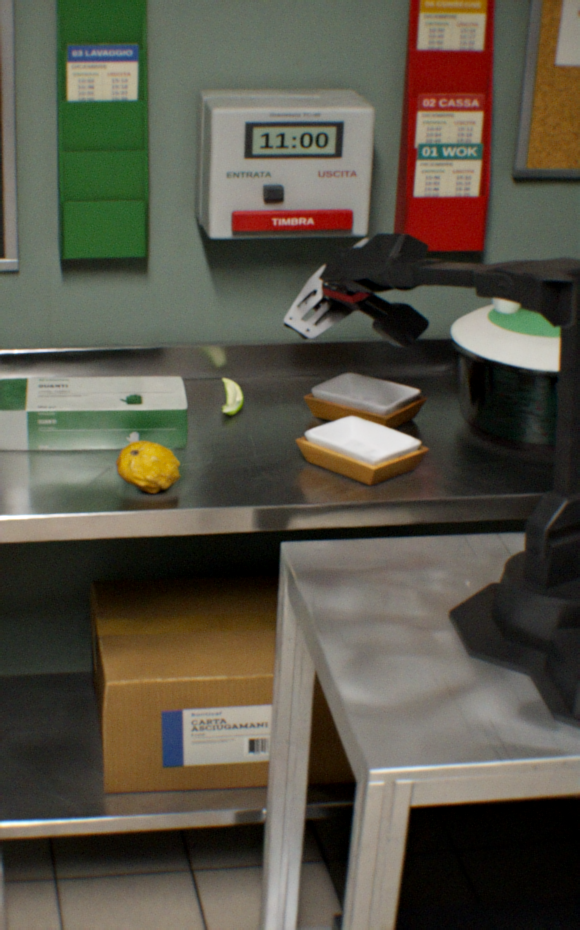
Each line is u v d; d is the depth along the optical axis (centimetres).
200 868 254.4
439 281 171.0
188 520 197.1
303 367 237.4
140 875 252.2
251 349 234.8
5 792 226.7
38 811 222.8
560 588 166.7
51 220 224.7
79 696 250.7
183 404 211.6
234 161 210.2
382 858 155.3
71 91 213.4
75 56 211.2
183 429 211.7
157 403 211.7
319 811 226.6
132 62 212.7
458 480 205.9
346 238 232.4
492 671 165.6
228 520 197.9
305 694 197.9
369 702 159.7
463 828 265.4
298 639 194.7
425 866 255.9
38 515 194.0
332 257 186.4
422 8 215.9
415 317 193.5
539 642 167.4
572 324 156.9
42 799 225.4
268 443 215.3
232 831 263.6
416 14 216.7
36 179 221.5
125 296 231.7
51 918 241.7
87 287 230.2
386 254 178.7
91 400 212.1
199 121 217.3
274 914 215.6
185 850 258.8
